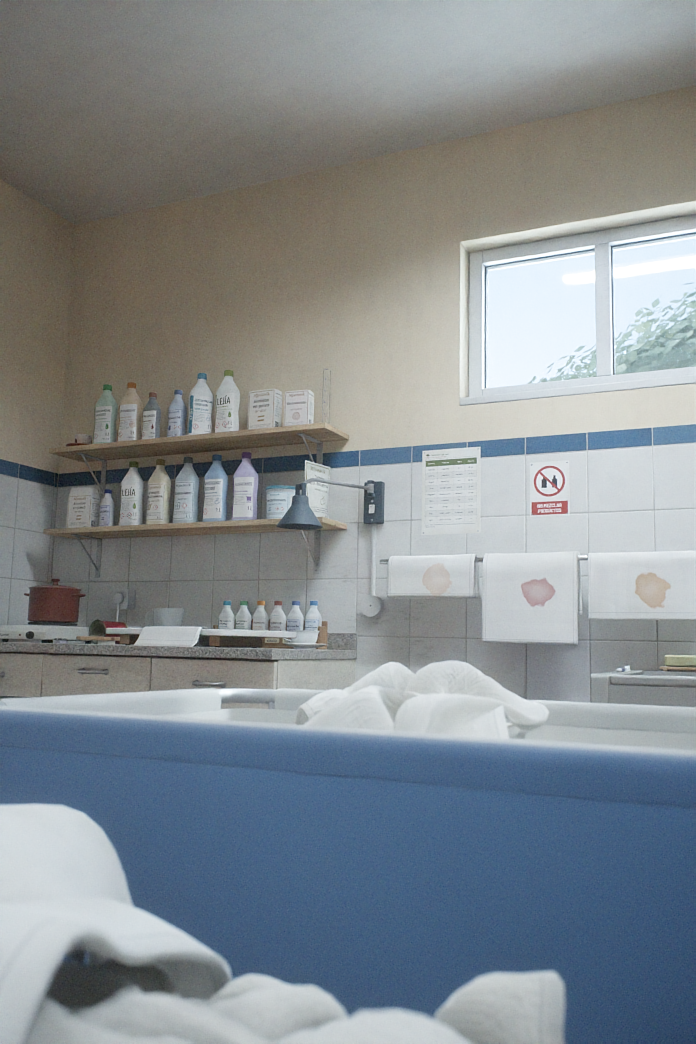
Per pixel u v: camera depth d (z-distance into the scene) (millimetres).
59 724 826
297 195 3571
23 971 316
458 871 648
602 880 606
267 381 3513
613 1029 591
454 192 3281
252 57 2876
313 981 683
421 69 2916
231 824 730
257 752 734
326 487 3277
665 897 588
